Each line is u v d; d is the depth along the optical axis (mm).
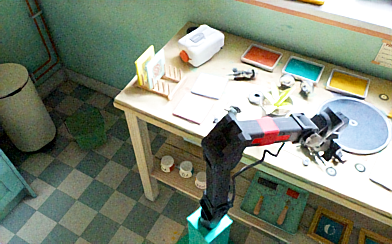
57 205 1998
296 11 1383
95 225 1913
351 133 1196
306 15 1373
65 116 2458
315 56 1483
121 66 2258
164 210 1965
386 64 1346
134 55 2108
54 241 1857
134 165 2172
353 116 1249
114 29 2029
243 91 1353
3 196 1797
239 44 1555
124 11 1880
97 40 2189
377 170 1093
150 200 2008
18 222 1933
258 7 1455
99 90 2595
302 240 1539
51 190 2064
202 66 1458
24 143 2156
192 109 1282
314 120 903
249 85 1375
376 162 1114
